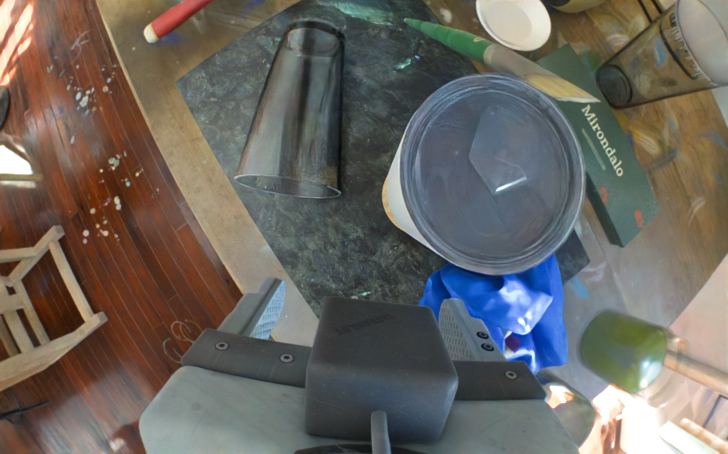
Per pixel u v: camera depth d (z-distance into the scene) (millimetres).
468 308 279
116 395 1199
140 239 1209
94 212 1205
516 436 69
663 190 332
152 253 1209
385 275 324
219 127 322
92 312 1175
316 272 323
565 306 328
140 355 1204
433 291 304
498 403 82
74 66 1207
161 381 1205
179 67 323
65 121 1205
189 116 323
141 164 1211
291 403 76
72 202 1203
